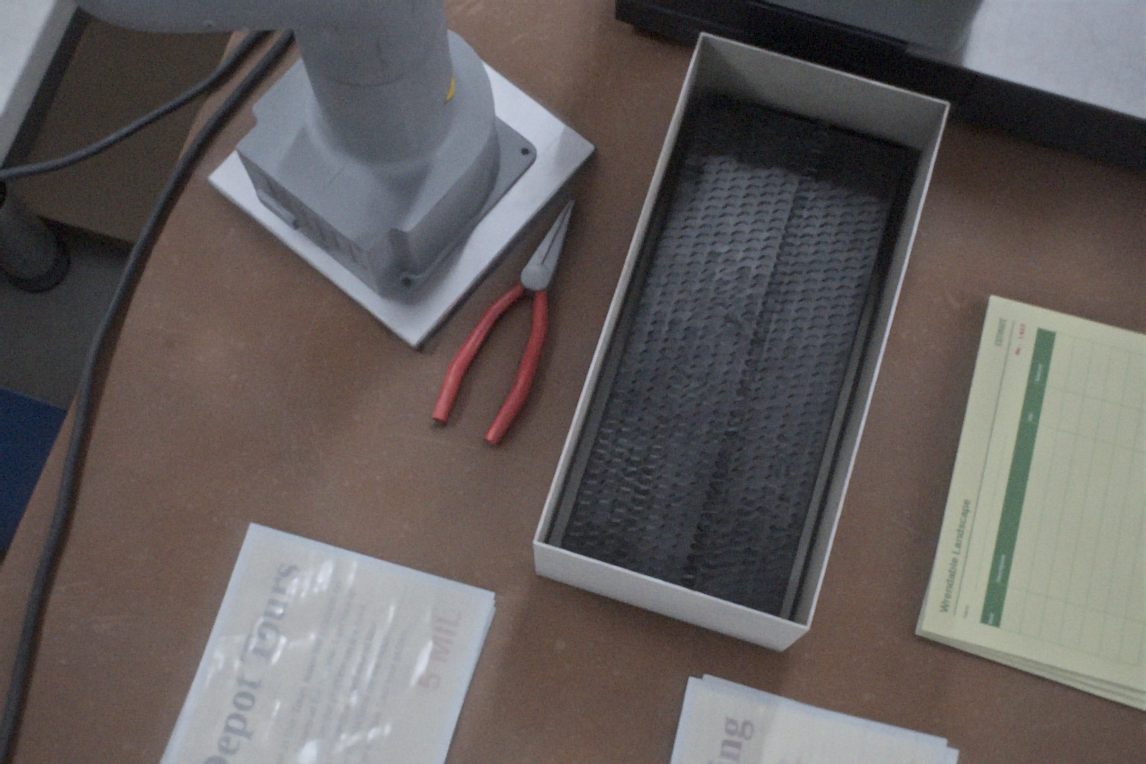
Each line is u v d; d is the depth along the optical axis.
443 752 0.843
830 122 0.923
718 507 0.846
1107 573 0.874
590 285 0.930
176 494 0.887
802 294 0.884
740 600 0.830
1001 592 0.869
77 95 1.698
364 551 0.879
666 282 0.885
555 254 0.924
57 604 0.867
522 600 0.872
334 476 0.892
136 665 0.858
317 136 0.862
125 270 0.921
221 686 0.852
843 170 0.908
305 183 0.854
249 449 0.896
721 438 0.857
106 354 0.912
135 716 0.849
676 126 0.890
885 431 0.905
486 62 0.975
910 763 0.846
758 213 0.897
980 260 0.938
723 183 0.905
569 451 0.824
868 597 0.875
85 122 1.688
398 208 0.850
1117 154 0.932
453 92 0.841
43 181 1.666
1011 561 0.875
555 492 0.813
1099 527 0.882
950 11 0.846
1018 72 0.893
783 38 0.926
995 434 0.898
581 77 0.972
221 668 0.855
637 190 0.949
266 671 0.855
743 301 0.882
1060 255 0.940
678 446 0.853
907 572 0.879
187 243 0.935
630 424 0.859
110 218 1.654
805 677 0.861
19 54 0.972
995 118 0.937
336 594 0.868
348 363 0.913
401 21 0.713
